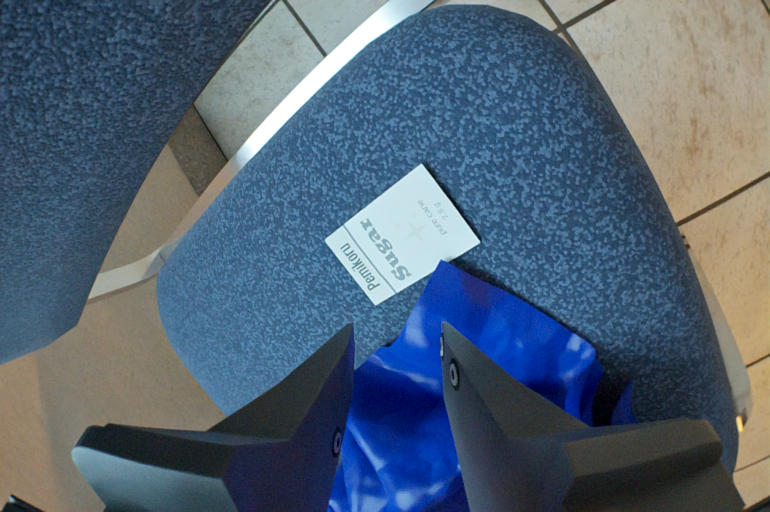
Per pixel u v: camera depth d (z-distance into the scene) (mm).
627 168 151
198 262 268
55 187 109
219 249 252
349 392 112
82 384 454
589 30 487
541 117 151
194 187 745
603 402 185
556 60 146
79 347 473
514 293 182
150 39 84
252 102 755
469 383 90
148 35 82
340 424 103
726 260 520
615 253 159
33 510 50
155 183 683
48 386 411
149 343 567
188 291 284
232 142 813
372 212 192
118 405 485
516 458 63
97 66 79
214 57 112
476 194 172
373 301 212
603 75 507
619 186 150
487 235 177
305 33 657
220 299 268
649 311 162
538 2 499
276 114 270
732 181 474
